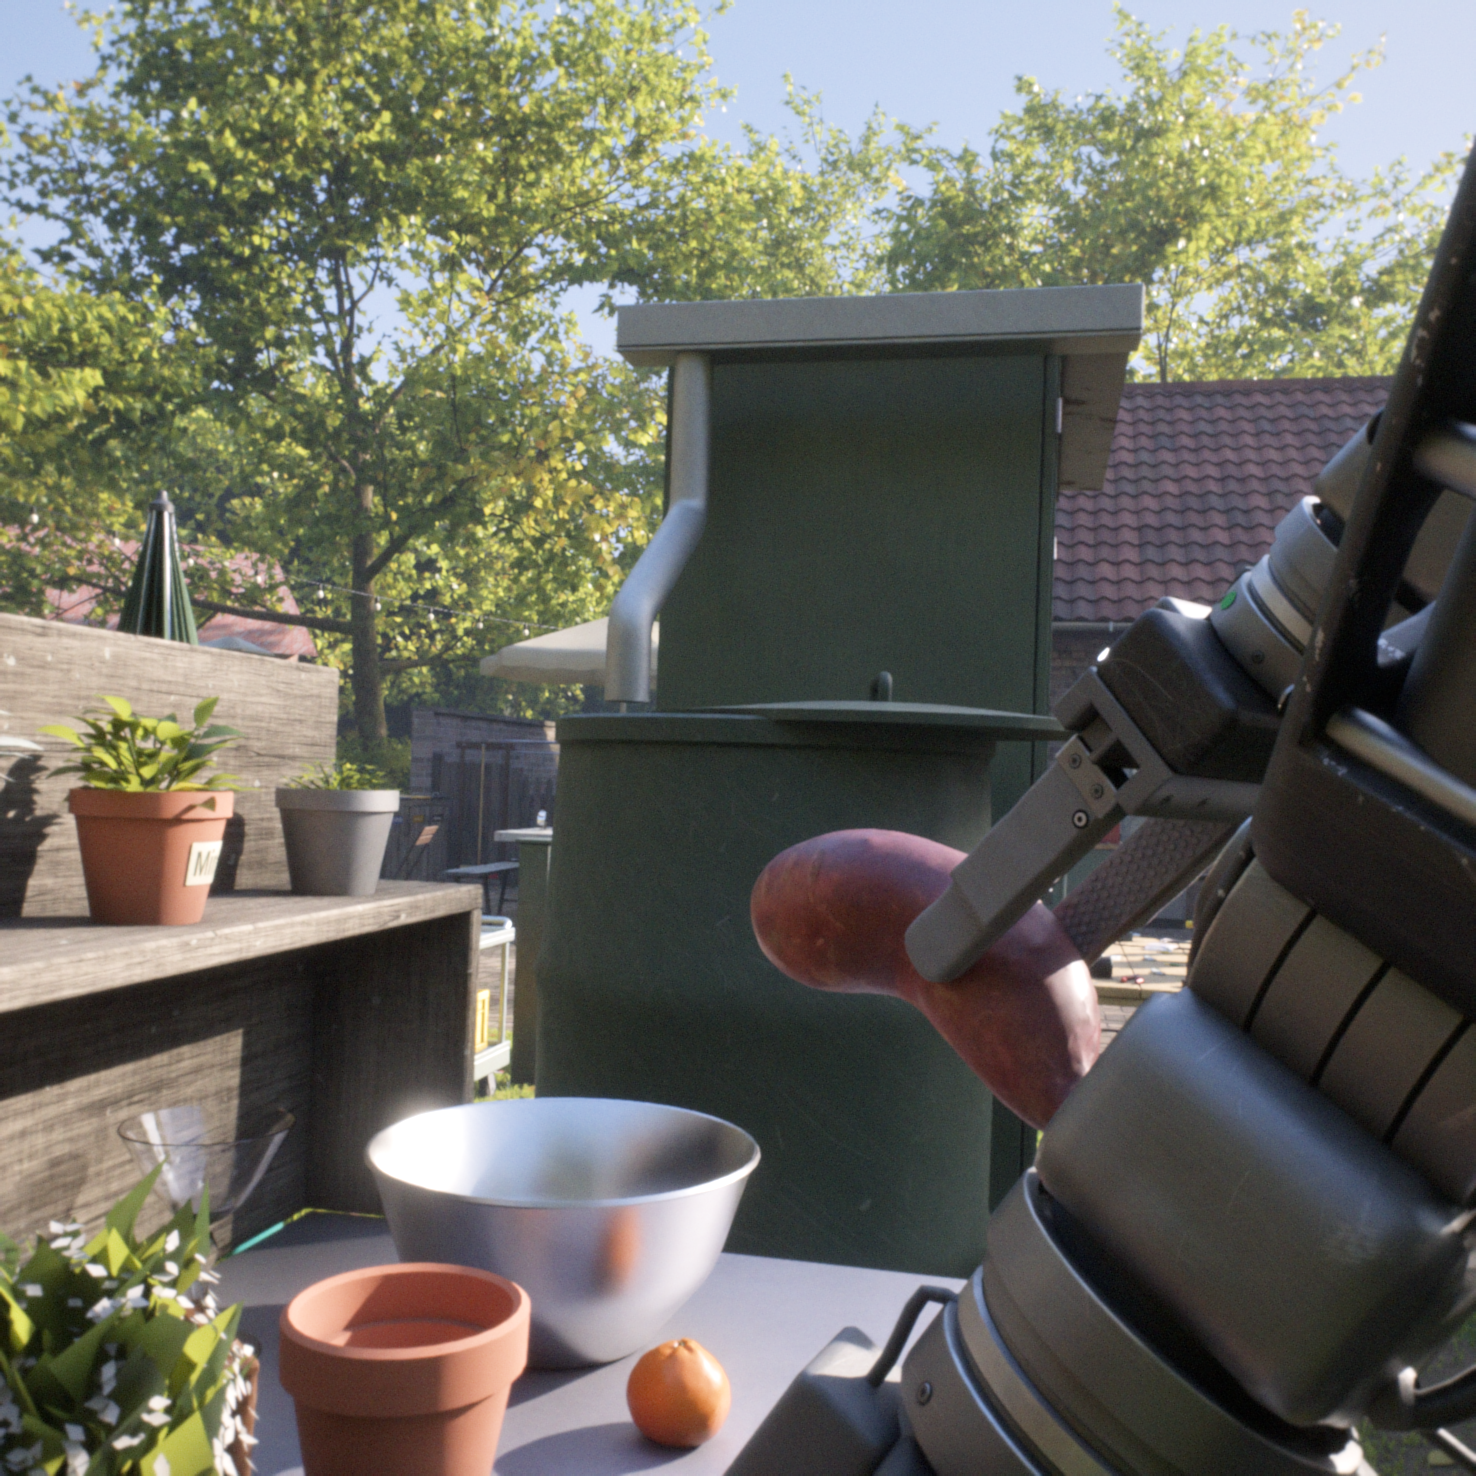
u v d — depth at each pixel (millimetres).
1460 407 186
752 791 1486
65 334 21927
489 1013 7098
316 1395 650
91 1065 923
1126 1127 239
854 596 2141
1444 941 203
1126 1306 234
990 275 32223
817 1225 1468
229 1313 518
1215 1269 224
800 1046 1466
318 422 24386
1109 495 14821
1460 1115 210
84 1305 498
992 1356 244
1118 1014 7780
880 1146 1491
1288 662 424
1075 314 1946
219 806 844
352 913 967
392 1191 878
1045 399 2093
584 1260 844
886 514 2135
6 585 27234
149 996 979
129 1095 962
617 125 28875
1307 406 15881
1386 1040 218
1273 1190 223
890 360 2141
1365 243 30533
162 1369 496
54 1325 496
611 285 29202
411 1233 875
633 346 2082
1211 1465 222
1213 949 239
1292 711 213
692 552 2018
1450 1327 239
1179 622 434
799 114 45047
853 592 2142
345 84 22995
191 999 1027
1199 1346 228
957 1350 252
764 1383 887
